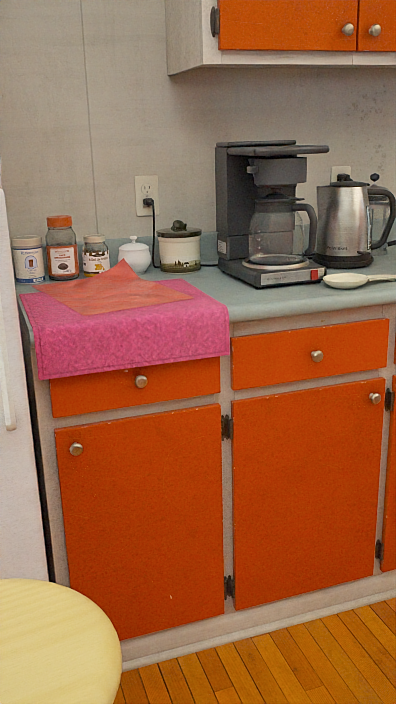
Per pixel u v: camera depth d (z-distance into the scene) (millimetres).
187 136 1885
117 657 779
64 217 1728
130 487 1499
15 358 1112
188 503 1561
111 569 1545
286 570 1716
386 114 2064
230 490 1612
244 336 1491
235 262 1717
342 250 1793
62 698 714
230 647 1703
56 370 1337
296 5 1560
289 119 1968
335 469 1674
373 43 1648
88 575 1529
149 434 1476
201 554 1615
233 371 1500
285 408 1573
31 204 1801
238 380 1510
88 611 845
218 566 1642
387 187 2139
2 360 1050
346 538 1751
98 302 1501
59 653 777
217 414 1518
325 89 1977
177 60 1721
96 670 751
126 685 1594
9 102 1712
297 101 1960
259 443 1577
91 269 1788
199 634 1695
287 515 1666
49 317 1391
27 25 1676
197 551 1609
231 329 1489
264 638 1730
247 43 1549
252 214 1726
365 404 1646
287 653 1677
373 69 2008
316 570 1749
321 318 1557
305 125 1989
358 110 2030
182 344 1410
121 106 1804
